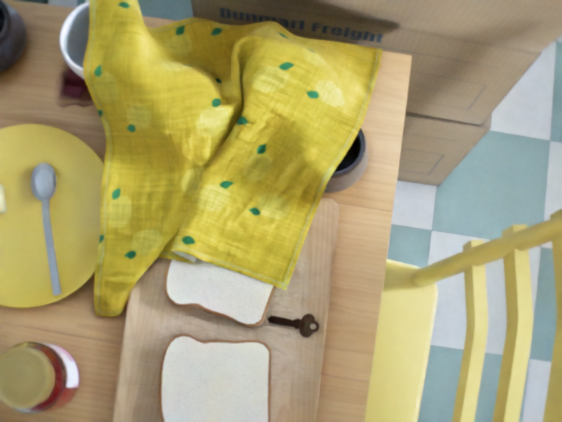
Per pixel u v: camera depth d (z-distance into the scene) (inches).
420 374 46.93
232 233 35.02
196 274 34.73
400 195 67.09
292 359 34.64
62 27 35.05
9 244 35.85
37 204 36.21
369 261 36.20
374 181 36.88
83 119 37.19
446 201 67.07
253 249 34.91
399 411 46.51
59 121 37.15
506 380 35.37
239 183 35.57
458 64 43.14
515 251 35.87
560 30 35.82
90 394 34.89
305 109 34.58
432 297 47.78
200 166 35.31
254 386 33.90
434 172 63.38
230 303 34.53
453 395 64.12
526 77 69.26
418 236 66.48
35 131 36.36
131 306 34.93
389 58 38.00
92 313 35.55
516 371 34.88
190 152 34.99
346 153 36.80
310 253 35.50
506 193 67.29
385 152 37.14
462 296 65.62
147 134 35.05
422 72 45.07
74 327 35.42
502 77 43.65
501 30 37.53
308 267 35.39
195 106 34.42
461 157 58.61
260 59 34.78
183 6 69.89
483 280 40.37
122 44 34.74
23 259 35.74
